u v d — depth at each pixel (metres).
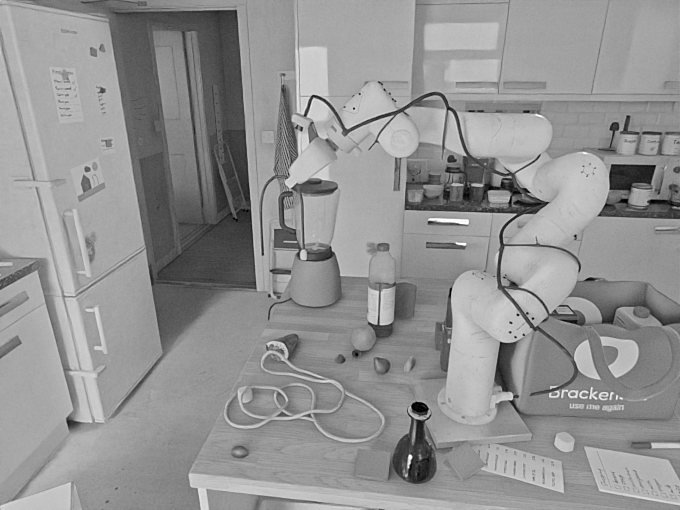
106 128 2.126
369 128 0.877
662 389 0.861
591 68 2.508
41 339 1.919
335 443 0.932
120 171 2.250
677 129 2.840
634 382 0.973
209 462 0.888
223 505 1.005
